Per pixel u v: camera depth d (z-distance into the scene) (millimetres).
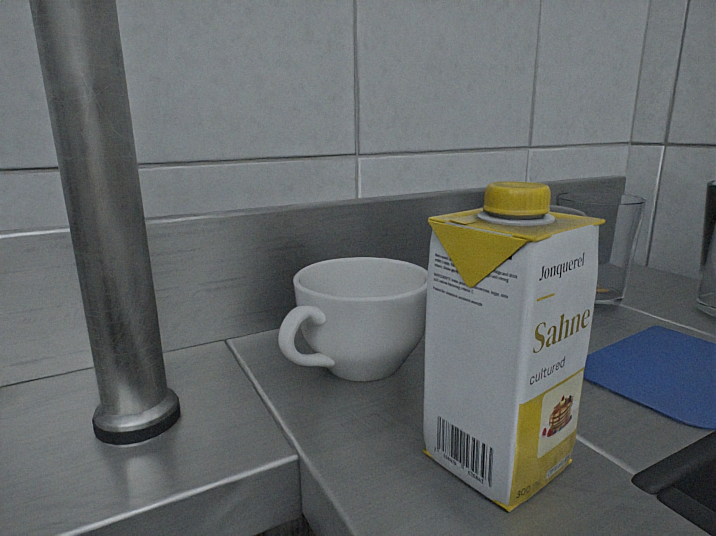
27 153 302
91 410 287
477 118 462
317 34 370
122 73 225
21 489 225
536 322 187
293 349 279
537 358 192
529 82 482
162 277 343
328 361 302
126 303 240
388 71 406
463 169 469
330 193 408
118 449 253
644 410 282
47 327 316
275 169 380
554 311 193
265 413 283
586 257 201
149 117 329
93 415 262
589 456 244
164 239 338
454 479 229
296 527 399
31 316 310
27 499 219
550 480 225
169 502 219
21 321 308
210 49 337
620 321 407
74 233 230
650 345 359
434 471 234
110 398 252
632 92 559
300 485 256
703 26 495
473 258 196
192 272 352
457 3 422
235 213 358
